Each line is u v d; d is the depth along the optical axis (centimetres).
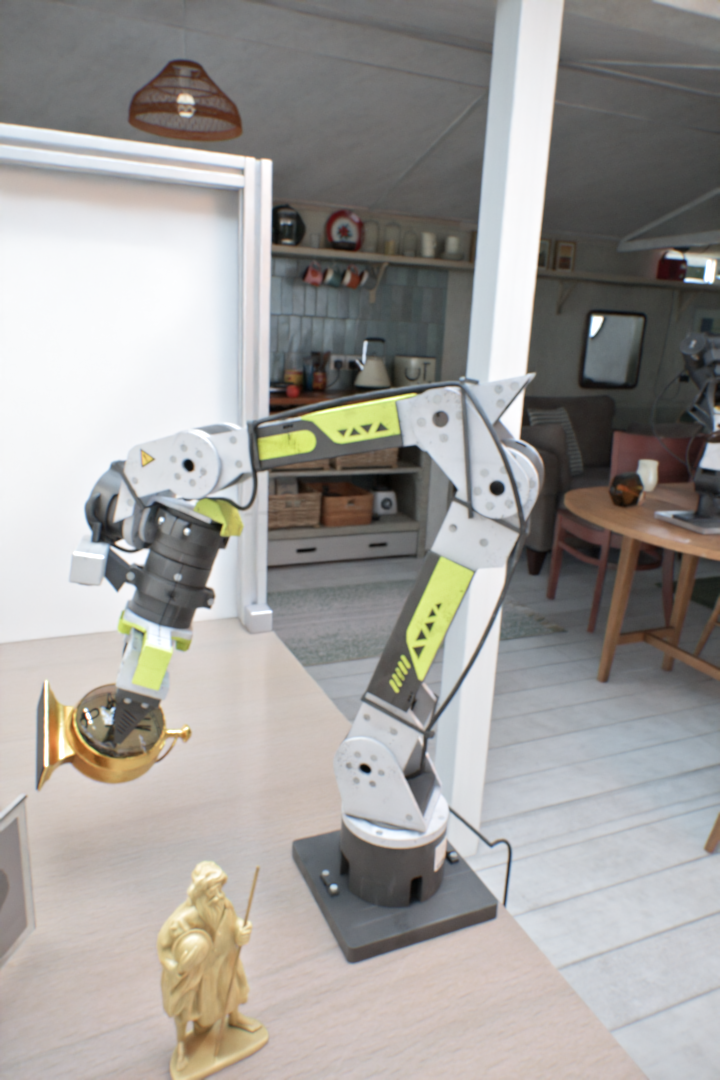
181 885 68.1
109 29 261.9
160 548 64.5
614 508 237.3
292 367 435.4
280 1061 52.2
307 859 69.9
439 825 64.7
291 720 97.6
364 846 63.8
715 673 259.1
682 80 271.5
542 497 399.5
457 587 56.8
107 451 115.3
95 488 65.4
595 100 328.7
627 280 484.5
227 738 92.7
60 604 118.5
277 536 397.5
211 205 112.0
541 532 405.5
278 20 262.8
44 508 113.8
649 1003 149.0
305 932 63.5
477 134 351.1
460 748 177.6
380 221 432.7
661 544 204.6
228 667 111.9
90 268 107.7
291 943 62.3
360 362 432.2
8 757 86.6
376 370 429.9
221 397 120.1
